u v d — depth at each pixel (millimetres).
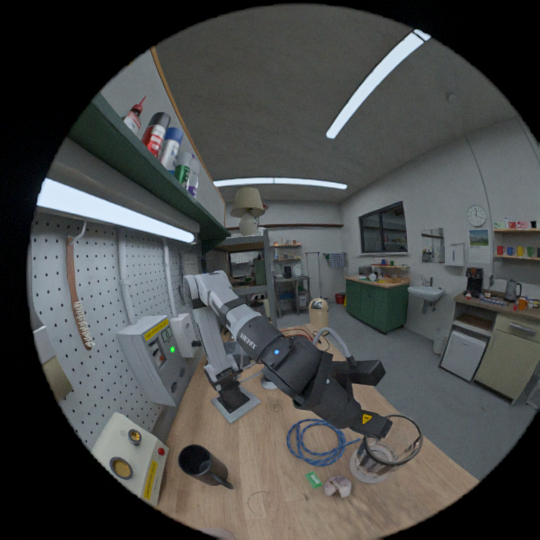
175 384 236
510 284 527
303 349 175
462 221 1144
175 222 298
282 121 1121
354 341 2184
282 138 1423
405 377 1210
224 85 501
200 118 791
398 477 87
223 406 341
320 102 853
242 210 1070
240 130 1156
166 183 172
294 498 86
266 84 597
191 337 442
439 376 1016
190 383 425
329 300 4333
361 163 1995
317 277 4154
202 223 464
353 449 204
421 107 586
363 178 2527
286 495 94
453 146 847
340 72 465
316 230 4003
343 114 948
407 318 2249
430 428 525
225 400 337
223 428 267
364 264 3396
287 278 3439
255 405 370
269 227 3668
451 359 996
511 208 439
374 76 408
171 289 405
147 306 285
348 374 190
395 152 1528
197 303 256
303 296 3568
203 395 381
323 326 2445
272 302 974
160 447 82
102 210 78
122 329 172
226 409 331
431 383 980
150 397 176
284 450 220
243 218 951
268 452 212
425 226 1741
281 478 139
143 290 276
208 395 387
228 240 860
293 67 437
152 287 319
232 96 654
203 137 1085
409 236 2079
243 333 188
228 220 3371
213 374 315
